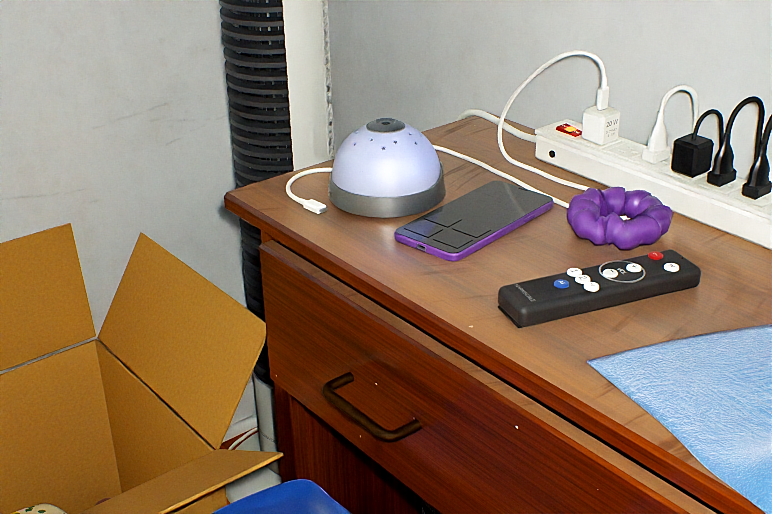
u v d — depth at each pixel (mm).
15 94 1271
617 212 930
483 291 832
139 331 1314
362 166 945
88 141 1355
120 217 1426
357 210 955
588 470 727
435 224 925
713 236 912
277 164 1286
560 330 777
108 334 1361
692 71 1046
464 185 1022
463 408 826
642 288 805
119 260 1449
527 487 791
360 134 962
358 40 1478
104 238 1422
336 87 1558
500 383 799
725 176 919
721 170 918
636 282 804
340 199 966
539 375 724
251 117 1261
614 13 1101
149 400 1282
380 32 1431
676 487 692
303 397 1046
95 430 1435
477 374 810
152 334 1293
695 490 632
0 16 1227
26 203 1331
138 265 1348
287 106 1249
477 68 1298
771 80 979
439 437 867
